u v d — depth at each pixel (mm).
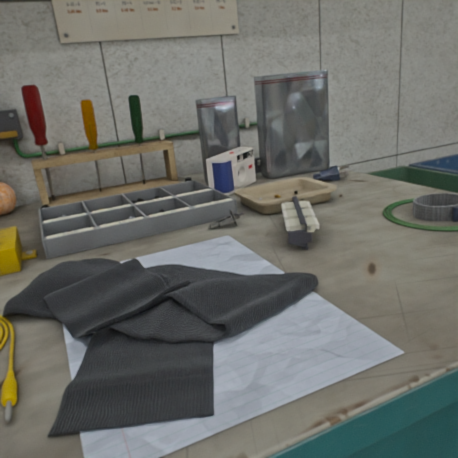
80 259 520
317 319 342
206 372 283
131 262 436
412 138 1203
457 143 1284
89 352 322
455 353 288
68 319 358
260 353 307
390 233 505
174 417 251
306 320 342
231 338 328
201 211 600
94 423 252
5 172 802
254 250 495
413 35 1107
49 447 243
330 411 249
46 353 334
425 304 350
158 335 323
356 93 1082
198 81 906
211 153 807
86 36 793
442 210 522
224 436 239
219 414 254
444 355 287
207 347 315
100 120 846
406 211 575
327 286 395
